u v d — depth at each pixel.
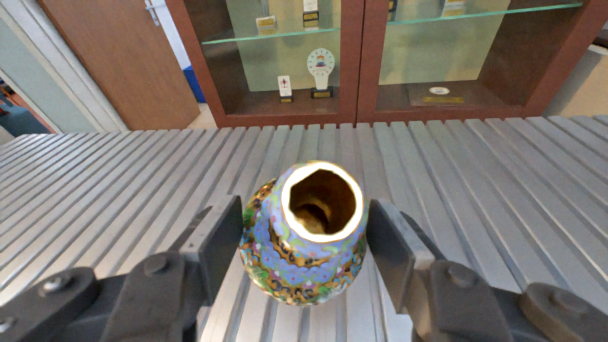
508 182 0.265
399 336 0.167
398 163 0.312
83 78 1.370
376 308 0.193
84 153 0.440
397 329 0.171
